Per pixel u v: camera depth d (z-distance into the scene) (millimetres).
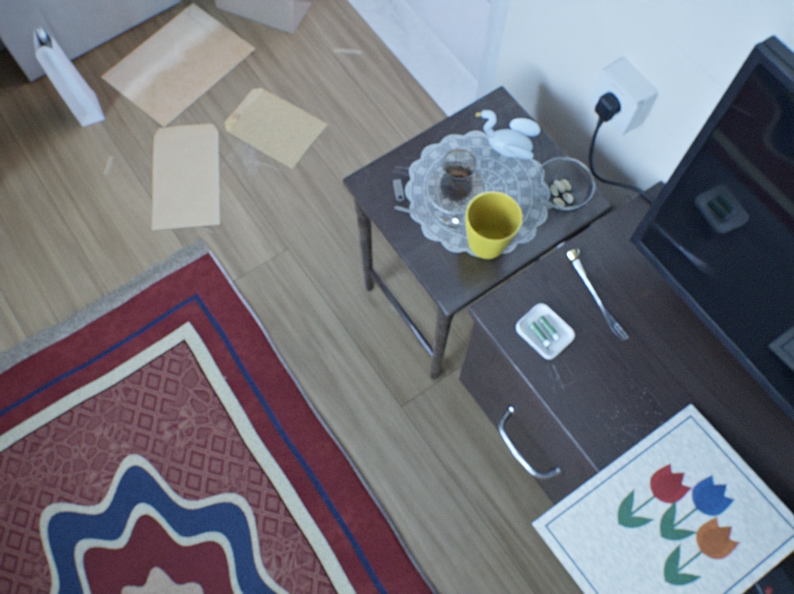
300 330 1612
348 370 1579
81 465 1497
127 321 1611
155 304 1626
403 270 1666
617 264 1178
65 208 1719
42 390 1553
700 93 1058
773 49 736
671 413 1089
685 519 1019
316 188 1742
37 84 1848
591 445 1071
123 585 1413
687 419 1080
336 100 1835
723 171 880
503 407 1339
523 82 1443
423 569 1432
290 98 1836
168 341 1595
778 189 821
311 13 1936
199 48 1889
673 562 996
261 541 1444
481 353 1269
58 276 1656
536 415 1198
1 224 1703
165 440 1516
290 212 1719
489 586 1421
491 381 1312
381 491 1486
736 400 1097
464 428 1534
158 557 1432
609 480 1047
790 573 1008
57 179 1748
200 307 1624
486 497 1483
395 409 1548
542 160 1260
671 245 1053
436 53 1890
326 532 1451
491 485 1492
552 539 1016
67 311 1625
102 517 1459
